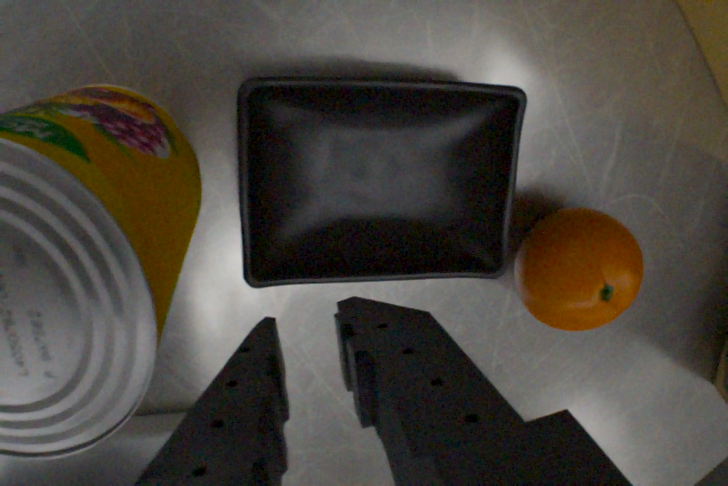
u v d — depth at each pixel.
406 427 0.073
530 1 0.194
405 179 0.200
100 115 0.131
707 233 0.250
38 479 0.210
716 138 0.232
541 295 0.197
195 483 0.066
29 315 0.099
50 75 0.171
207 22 0.176
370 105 0.182
